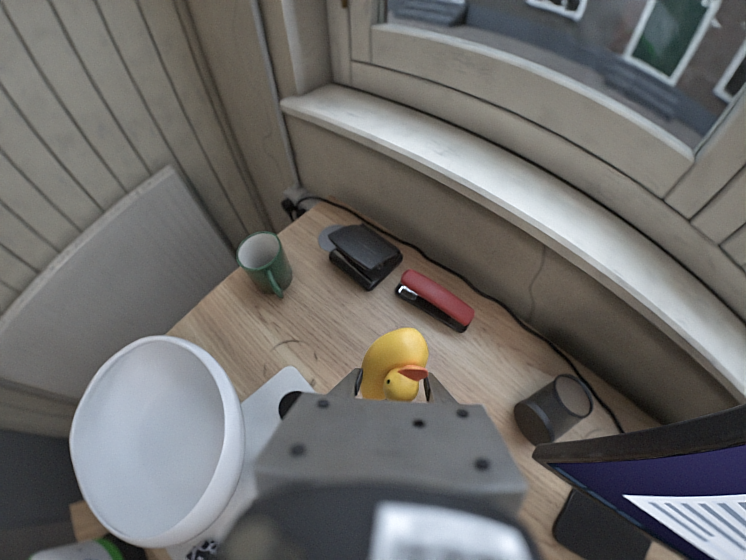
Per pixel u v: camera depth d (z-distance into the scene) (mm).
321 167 642
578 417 355
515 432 380
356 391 201
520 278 455
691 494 109
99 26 344
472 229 459
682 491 115
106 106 480
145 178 686
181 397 387
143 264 758
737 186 178
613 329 366
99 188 580
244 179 1013
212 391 387
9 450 473
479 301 499
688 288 272
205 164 835
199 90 659
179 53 542
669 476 120
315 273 531
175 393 389
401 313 489
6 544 273
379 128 429
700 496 103
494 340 460
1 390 482
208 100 702
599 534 270
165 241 788
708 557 117
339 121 444
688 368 283
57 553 209
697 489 103
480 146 407
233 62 546
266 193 1034
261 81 538
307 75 483
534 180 367
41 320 517
